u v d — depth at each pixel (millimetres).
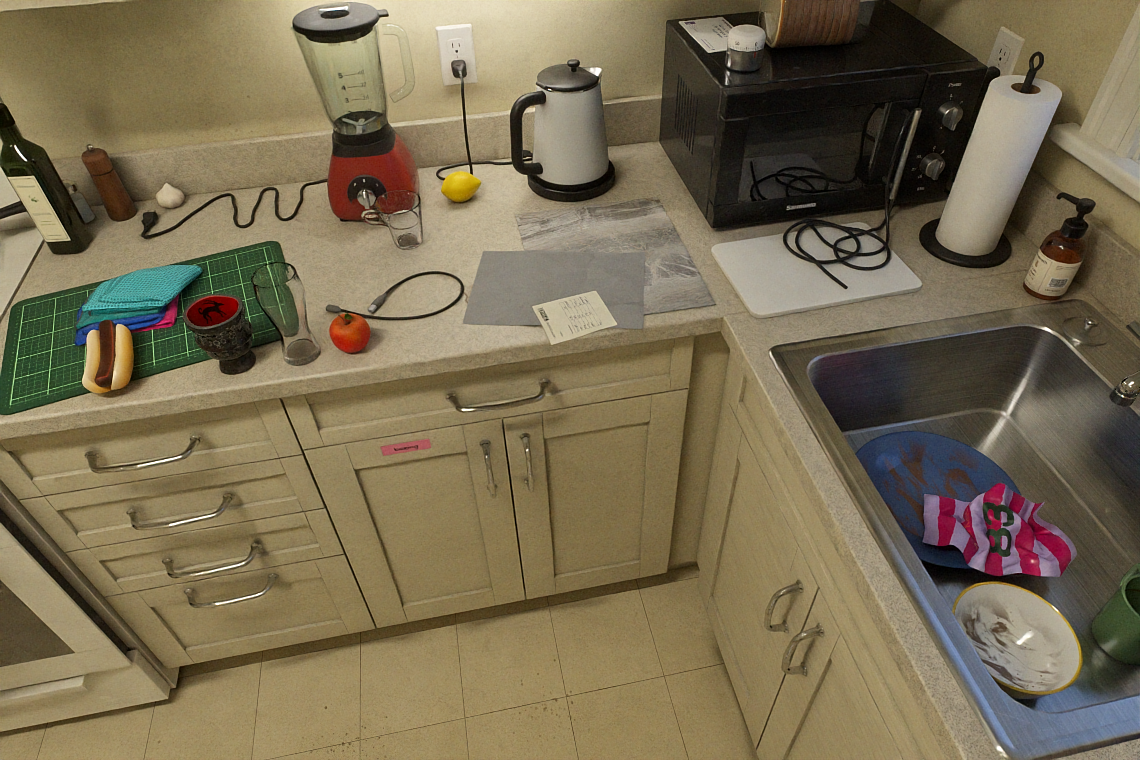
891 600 868
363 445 1314
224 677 1760
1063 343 1182
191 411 1159
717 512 1528
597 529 1645
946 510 1153
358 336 1161
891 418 1295
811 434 1053
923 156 1387
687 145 1464
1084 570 1093
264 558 1472
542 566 1687
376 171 1407
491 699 1711
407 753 1630
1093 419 1142
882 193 1426
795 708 1256
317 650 1803
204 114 1475
